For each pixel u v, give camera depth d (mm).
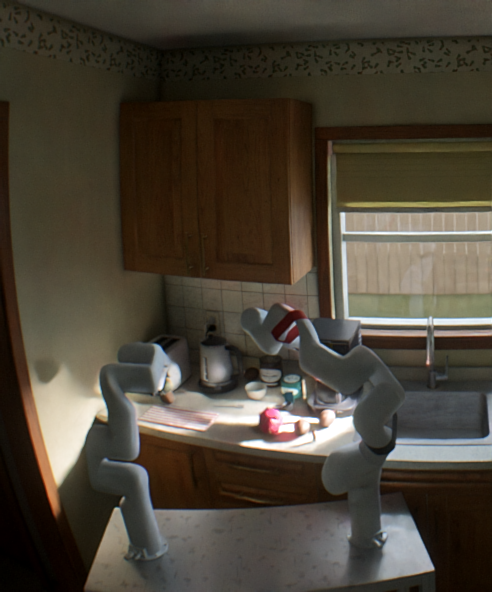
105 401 1042
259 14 1688
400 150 2119
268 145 1839
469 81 2135
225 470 1493
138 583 840
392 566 1060
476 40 2145
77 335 1481
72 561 1082
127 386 1109
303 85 2166
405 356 2063
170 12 1583
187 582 893
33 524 1187
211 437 1476
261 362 1931
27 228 1311
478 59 2139
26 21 1330
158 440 1511
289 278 1792
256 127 1840
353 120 2145
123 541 987
